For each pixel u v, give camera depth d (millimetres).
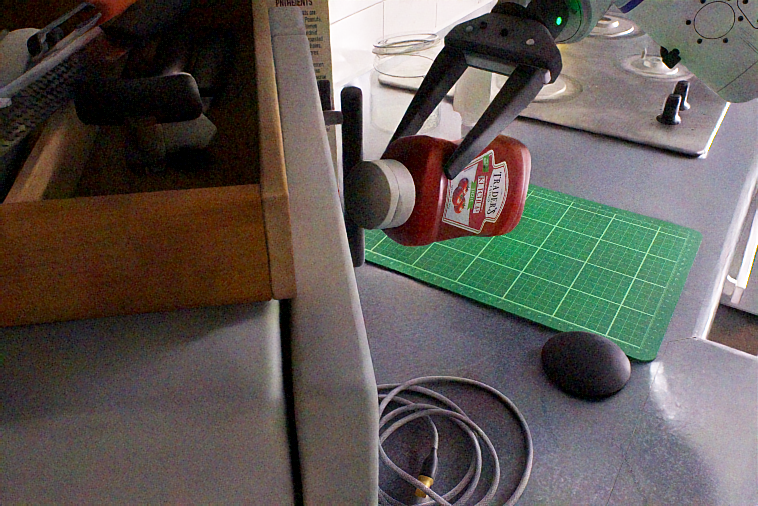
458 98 943
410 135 518
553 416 537
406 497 476
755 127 982
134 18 390
